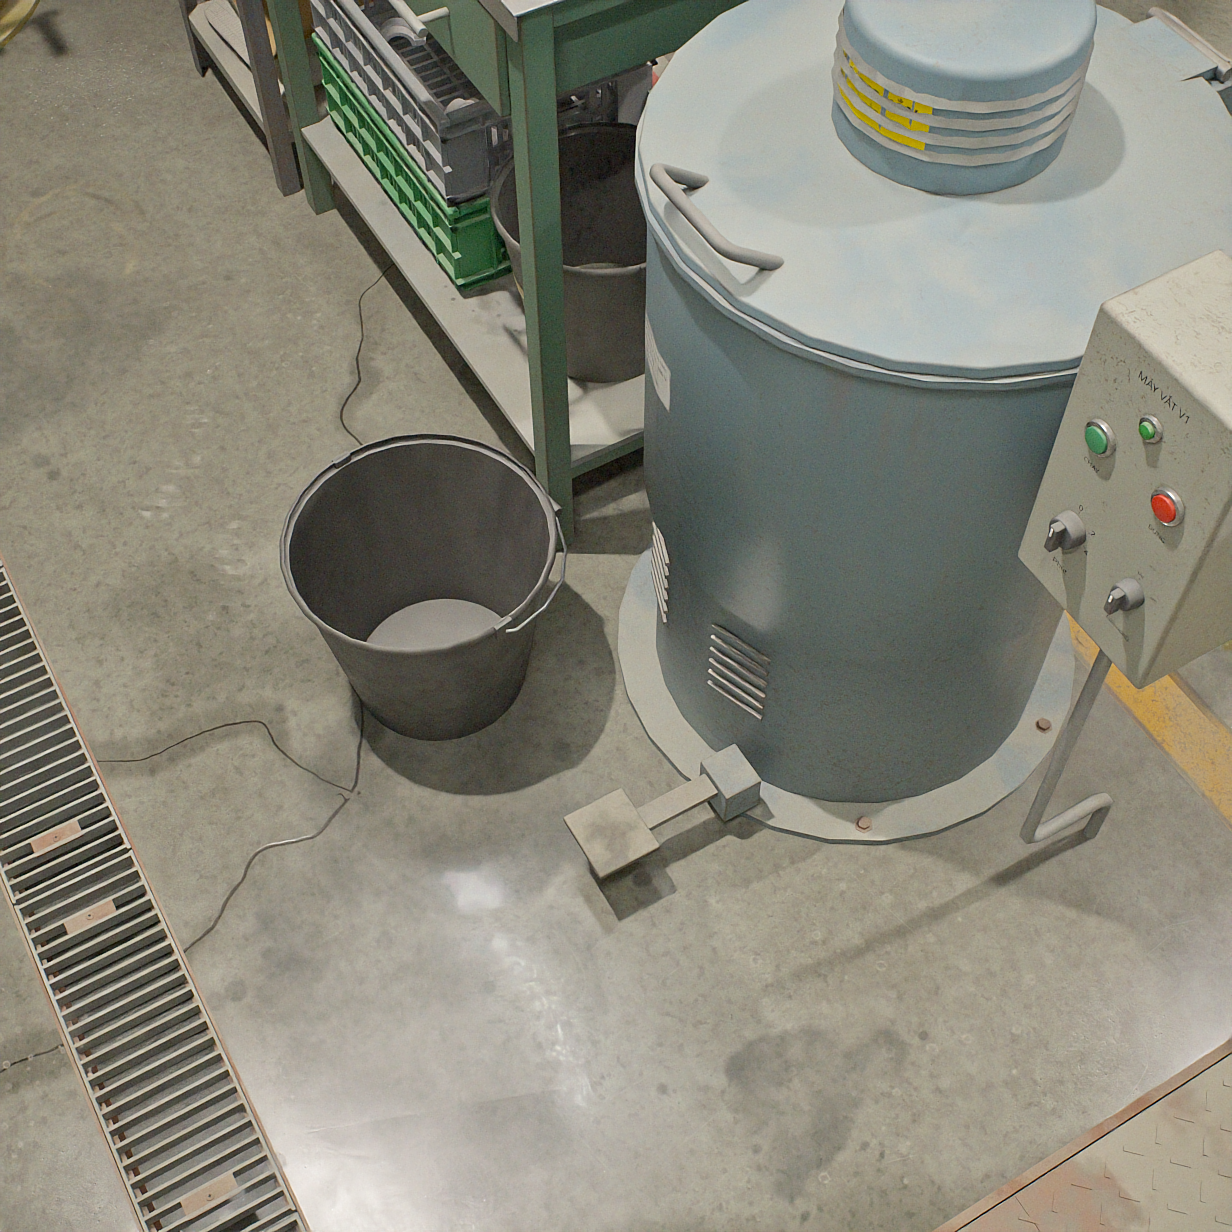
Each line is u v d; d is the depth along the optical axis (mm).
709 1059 1830
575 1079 1818
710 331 1452
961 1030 1847
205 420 2378
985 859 1969
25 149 2725
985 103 1316
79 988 1884
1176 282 1228
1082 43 1321
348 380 2421
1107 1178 1754
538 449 2085
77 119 2769
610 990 1877
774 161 1435
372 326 2484
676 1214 1734
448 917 1930
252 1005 1869
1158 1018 1854
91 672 2130
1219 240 1402
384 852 1979
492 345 2224
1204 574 1264
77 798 2120
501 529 2055
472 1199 1744
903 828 1979
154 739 2072
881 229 1382
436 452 2002
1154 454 1236
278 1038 1847
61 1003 1888
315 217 2624
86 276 2551
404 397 2401
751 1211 1735
